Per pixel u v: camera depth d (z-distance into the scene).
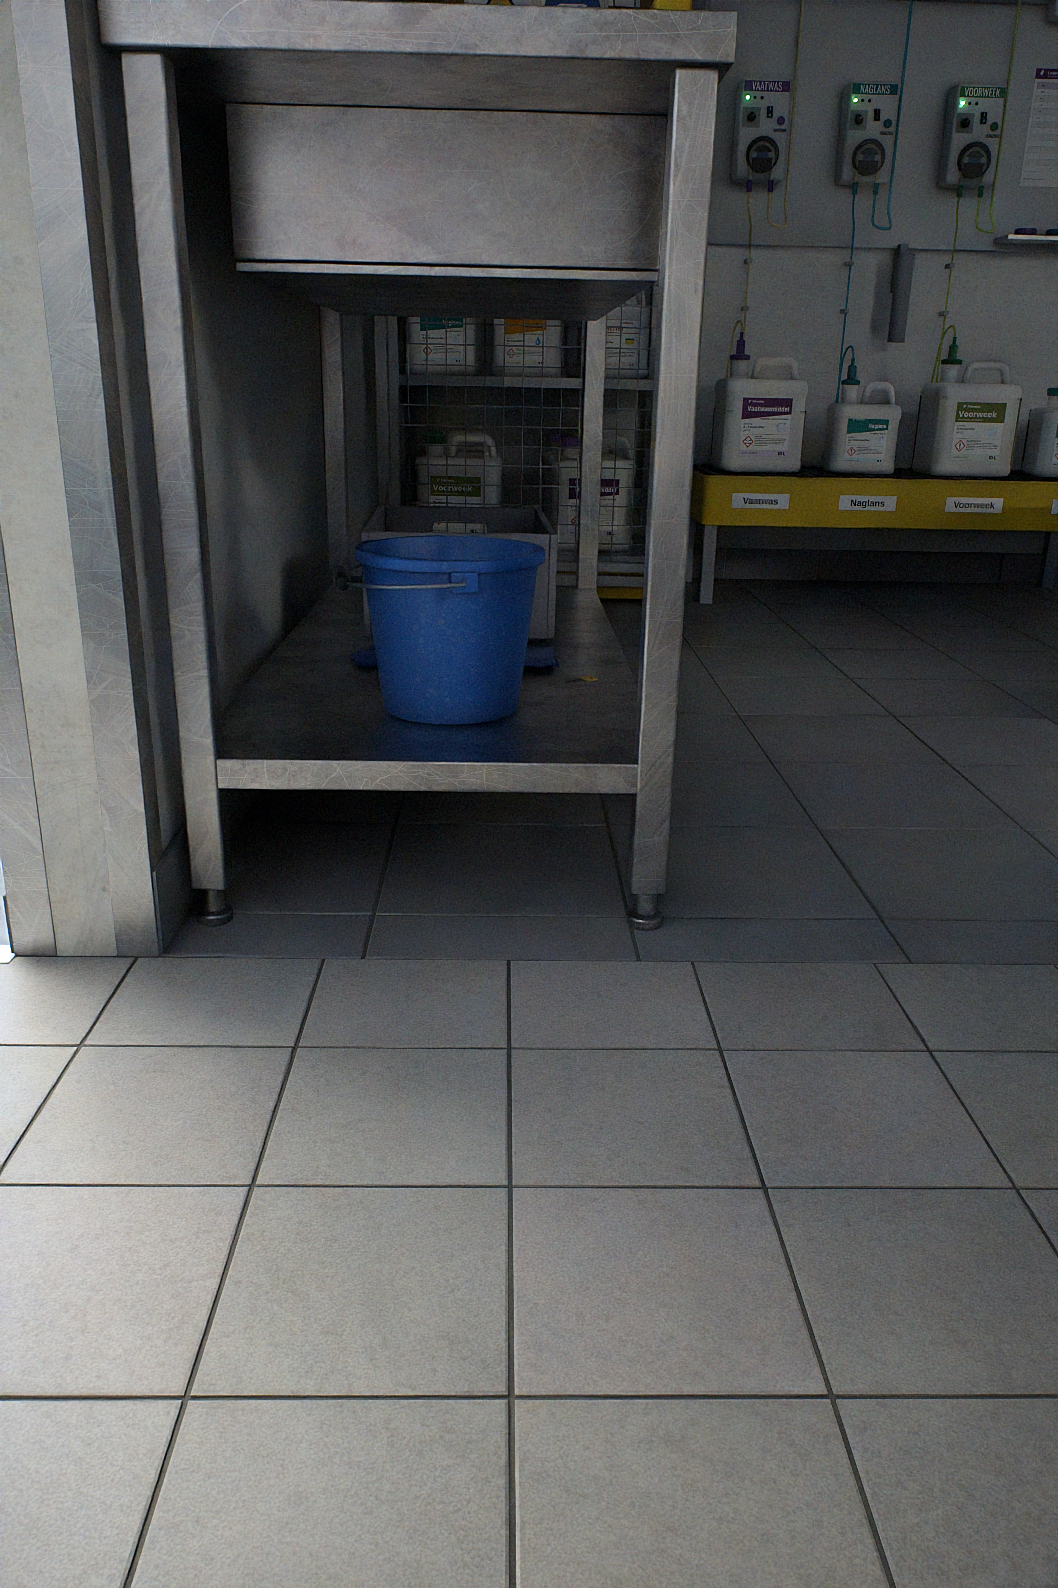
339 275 1.304
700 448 3.635
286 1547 0.624
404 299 1.681
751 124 3.238
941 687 2.453
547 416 3.593
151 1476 0.662
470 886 1.442
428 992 1.191
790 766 1.923
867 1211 0.888
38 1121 0.973
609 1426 0.700
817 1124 0.991
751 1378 0.736
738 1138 0.970
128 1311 0.778
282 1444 0.684
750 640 2.865
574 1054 1.087
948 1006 1.185
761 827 1.661
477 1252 0.838
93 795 1.189
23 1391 0.716
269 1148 0.945
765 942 1.313
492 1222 0.868
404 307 1.872
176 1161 0.927
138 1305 0.783
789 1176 0.925
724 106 3.296
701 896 1.428
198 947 1.274
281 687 1.550
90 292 1.028
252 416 1.696
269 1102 1.005
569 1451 0.683
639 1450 0.685
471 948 1.285
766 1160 0.944
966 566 3.771
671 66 1.047
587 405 2.216
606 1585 0.608
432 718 1.393
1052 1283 0.820
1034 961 1.283
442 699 1.380
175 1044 1.090
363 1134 0.965
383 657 1.400
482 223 1.267
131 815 1.196
